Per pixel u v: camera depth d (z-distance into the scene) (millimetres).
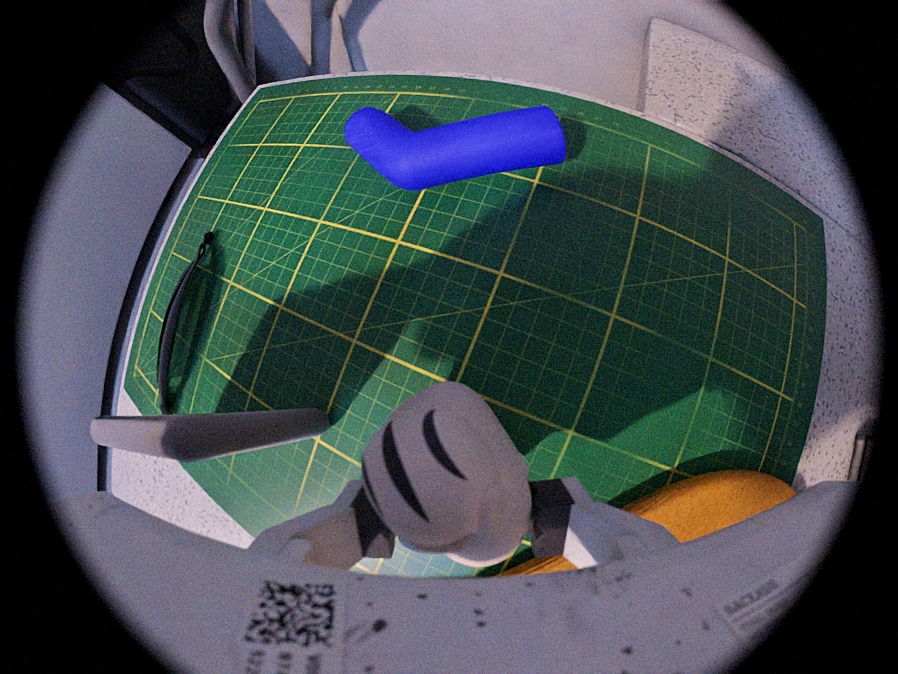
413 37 259
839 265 90
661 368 109
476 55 266
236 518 137
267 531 54
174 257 180
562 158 116
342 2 215
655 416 107
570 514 69
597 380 114
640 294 115
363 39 274
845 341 86
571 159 129
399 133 118
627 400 110
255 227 161
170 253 182
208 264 167
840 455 78
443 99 149
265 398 142
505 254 129
